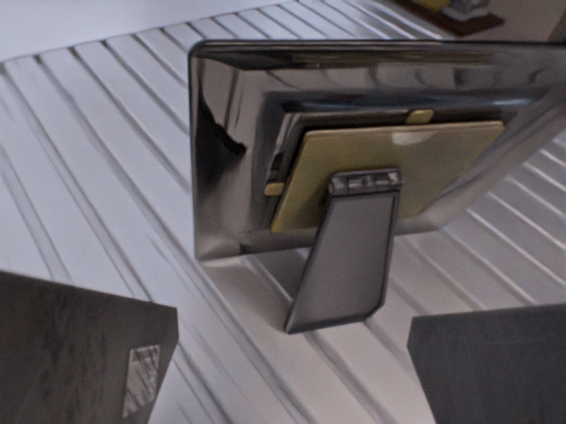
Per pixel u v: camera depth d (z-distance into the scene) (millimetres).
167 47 509
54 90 426
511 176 420
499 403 72
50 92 423
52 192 335
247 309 287
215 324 276
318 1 661
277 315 286
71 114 403
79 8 466
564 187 418
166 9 532
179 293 288
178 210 338
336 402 252
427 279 321
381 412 256
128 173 360
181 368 266
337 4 662
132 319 84
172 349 118
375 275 264
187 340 267
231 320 293
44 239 319
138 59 484
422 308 306
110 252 318
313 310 270
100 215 326
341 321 286
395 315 297
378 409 258
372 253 249
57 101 414
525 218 381
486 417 76
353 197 215
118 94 434
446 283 331
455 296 314
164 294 287
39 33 457
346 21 622
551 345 59
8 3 420
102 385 71
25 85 426
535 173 434
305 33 579
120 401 79
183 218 333
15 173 345
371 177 215
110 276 291
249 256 321
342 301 272
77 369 61
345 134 188
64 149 370
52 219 317
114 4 488
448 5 1843
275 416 242
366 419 247
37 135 395
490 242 355
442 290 316
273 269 311
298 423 253
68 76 445
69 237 308
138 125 410
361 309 284
